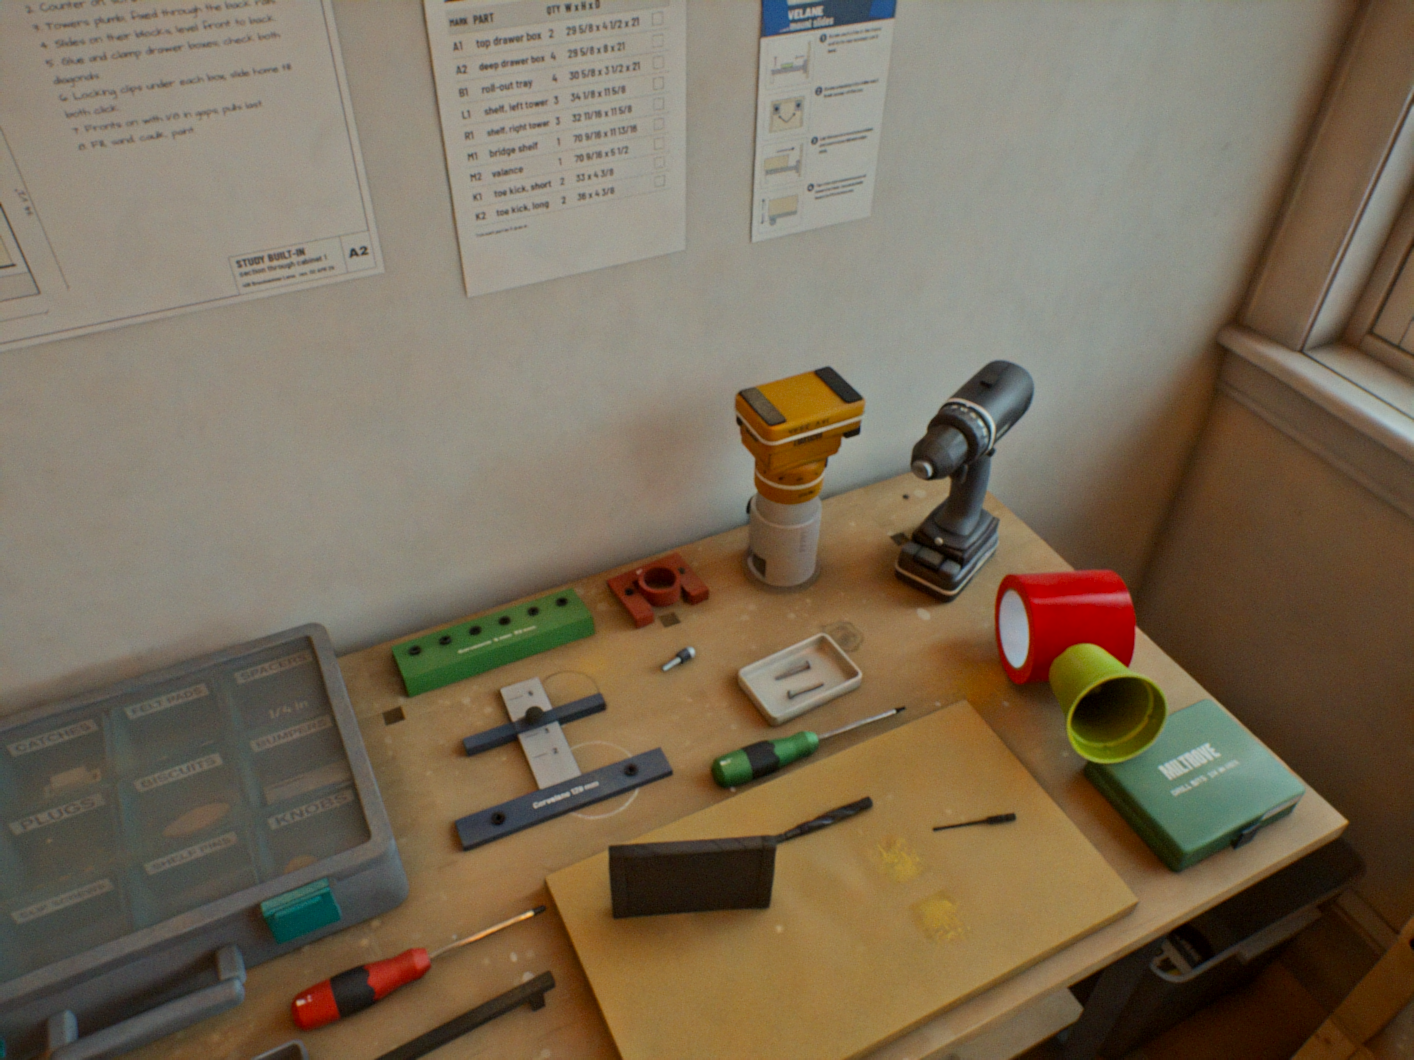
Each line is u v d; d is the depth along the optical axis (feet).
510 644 3.609
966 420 3.395
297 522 3.349
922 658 3.686
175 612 3.347
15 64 2.316
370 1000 2.729
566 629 3.684
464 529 3.671
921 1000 2.739
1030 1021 4.567
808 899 2.944
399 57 2.661
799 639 3.745
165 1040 2.697
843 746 3.404
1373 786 5.151
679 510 4.092
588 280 3.295
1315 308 4.677
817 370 3.621
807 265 3.649
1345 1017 3.828
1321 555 5.040
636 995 2.739
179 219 2.654
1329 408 4.599
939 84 3.443
